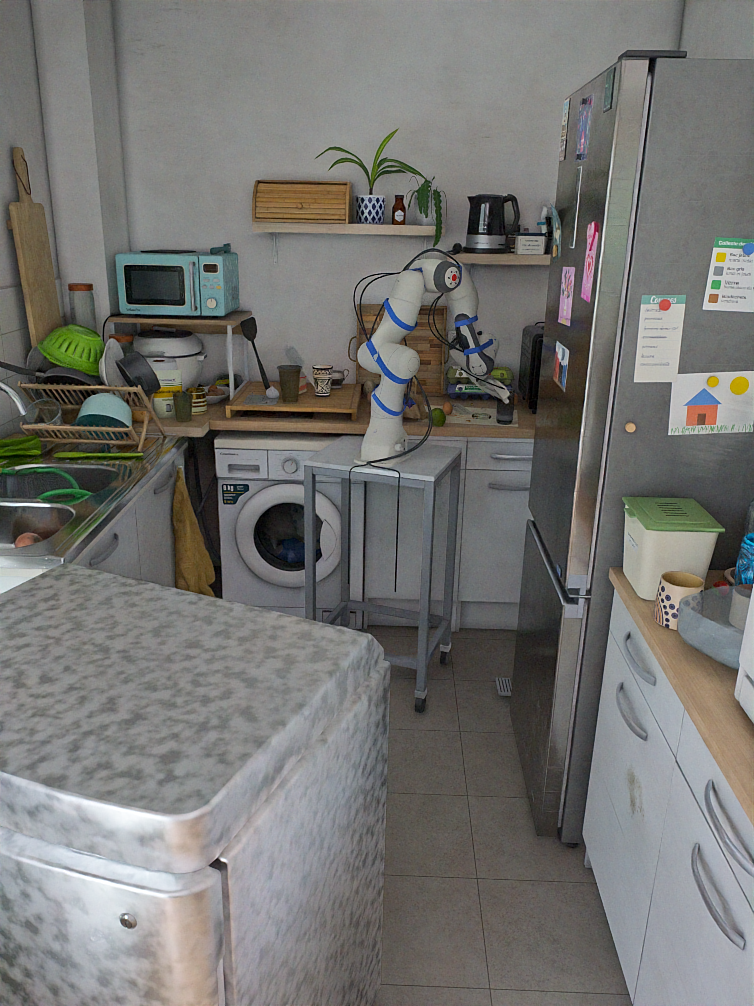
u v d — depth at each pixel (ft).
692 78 5.265
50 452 9.149
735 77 5.256
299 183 11.143
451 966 6.283
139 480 8.180
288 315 11.933
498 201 10.806
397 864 7.263
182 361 11.150
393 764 8.590
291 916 4.194
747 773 3.984
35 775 3.503
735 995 4.024
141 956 3.435
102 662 4.391
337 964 4.985
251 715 3.956
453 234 11.487
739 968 3.988
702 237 5.589
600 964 6.329
